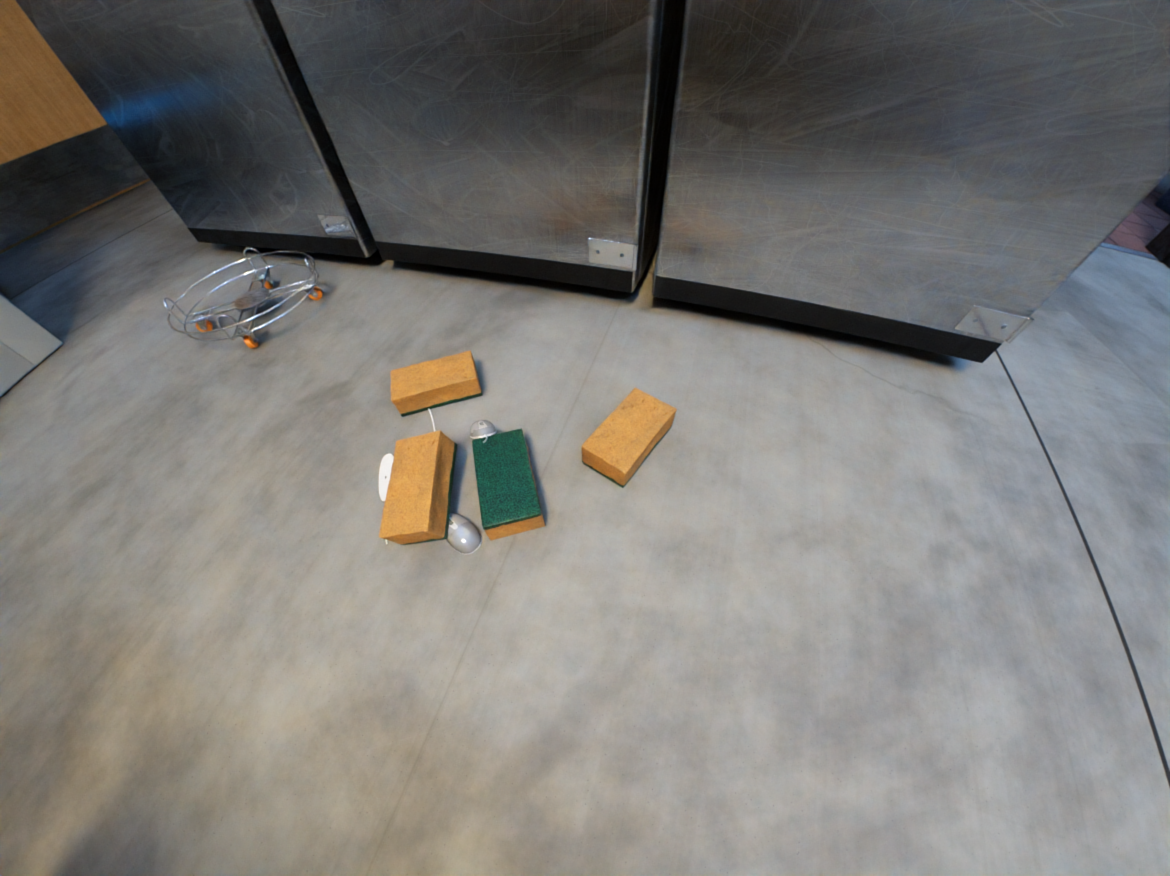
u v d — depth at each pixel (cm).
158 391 71.7
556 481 56.1
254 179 80.9
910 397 64.0
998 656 39.6
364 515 53.6
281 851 32.0
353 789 35.1
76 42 63.3
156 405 69.2
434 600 46.4
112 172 153.4
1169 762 31.7
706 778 35.1
